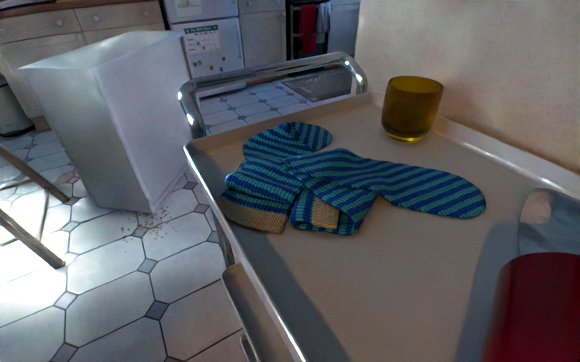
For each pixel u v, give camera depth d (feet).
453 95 1.497
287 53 10.166
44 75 3.527
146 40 4.669
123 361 2.998
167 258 4.087
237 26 8.105
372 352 0.653
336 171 1.113
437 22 1.443
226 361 2.989
